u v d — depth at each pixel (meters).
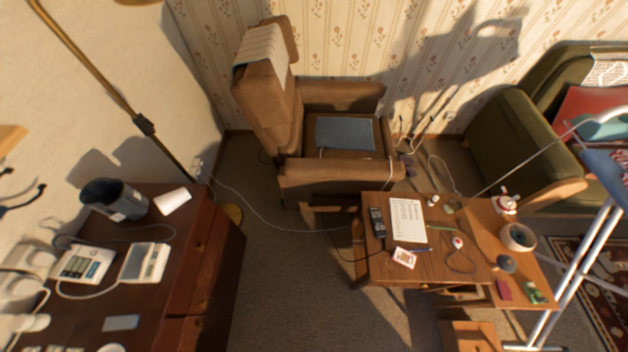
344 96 1.519
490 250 0.990
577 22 1.253
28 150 0.655
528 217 1.671
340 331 1.287
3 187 0.604
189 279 0.807
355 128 1.519
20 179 0.638
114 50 0.924
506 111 1.497
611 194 0.791
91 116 0.836
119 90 0.952
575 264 1.013
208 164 1.761
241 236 1.379
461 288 1.385
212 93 1.729
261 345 1.251
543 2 1.178
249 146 2.040
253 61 0.882
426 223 1.016
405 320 1.317
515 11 1.216
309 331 1.287
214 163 1.848
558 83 1.353
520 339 1.269
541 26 1.274
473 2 1.186
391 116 1.881
